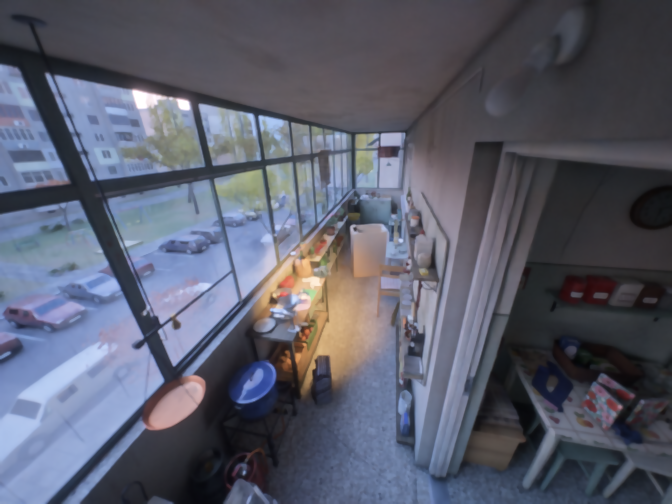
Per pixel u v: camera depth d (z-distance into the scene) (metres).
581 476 1.729
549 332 1.833
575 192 1.434
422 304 1.814
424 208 2.019
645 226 1.398
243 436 2.022
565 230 1.528
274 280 2.471
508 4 0.592
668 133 0.261
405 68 1.087
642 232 1.447
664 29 0.271
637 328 1.685
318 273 2.892
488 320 1.153
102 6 0.559
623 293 1.475
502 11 0.624
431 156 1.945
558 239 1.557
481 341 1.208
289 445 1.955
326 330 3.163
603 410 1.355
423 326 1.663
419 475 1.759
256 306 2.218
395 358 2.727
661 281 1.533
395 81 1.312
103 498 1.050
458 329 1.248
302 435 2.021
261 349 2.355
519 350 1.872
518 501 1.618
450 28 0.712
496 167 0.921
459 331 1.252
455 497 1.644
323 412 2.192
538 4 0.528
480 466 1.799
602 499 1.614
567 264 1.608
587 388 1.579
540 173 0.900
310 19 0.644
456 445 1.621
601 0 0.360
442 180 1.456
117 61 0.911
